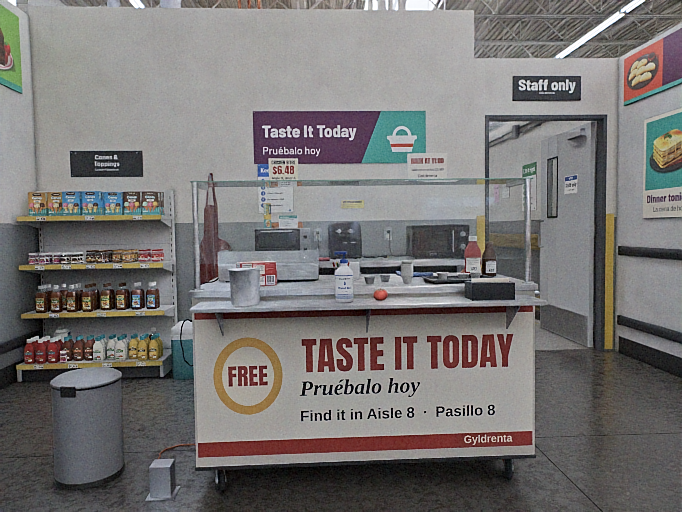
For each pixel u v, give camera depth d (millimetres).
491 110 4575
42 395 3698
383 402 2255
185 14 4395
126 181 4439
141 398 3591
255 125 4466
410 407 2263
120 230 4396
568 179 5159
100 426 2367
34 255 4133
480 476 2401
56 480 2374
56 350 4042
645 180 4250
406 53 4510
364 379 2245
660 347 4122
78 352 4091
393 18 4489
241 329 2206
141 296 4214
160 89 4415
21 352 4126
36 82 4359
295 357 2224
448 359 2261
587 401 3399
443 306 2035
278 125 4477
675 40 3882
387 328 2239
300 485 2340
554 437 2830
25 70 4261
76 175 4408
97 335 4431
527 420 2294
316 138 4500
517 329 2271
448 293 2247
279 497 2239
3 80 3935
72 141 4398
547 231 5636
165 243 4483
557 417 3123
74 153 4398
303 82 4476
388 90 4518
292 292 2198
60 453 2343
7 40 3999
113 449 2424
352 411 2250
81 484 2336
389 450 2268
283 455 2244
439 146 4567
